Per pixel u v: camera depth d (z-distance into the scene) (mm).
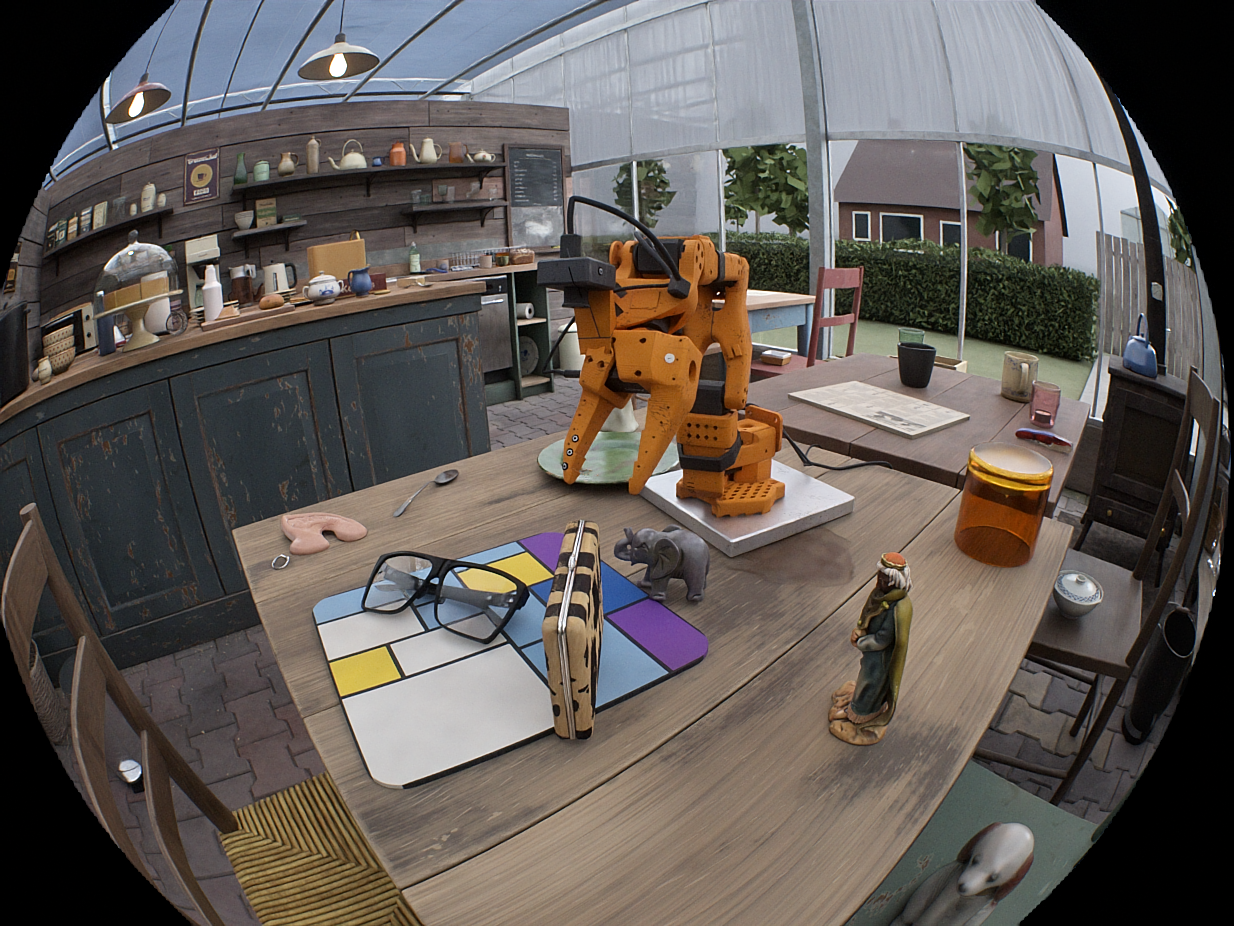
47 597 1079
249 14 2303
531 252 3893
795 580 494
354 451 1752
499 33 3952
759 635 427
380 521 636
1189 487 1555
